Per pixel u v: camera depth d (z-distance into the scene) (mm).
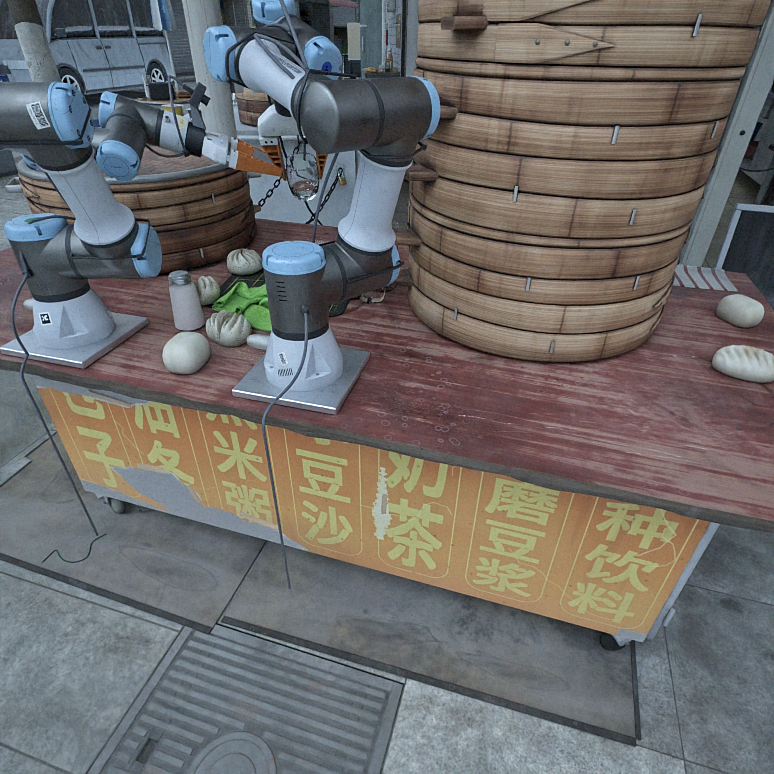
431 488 987
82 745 1001
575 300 819
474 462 696
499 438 730
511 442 723
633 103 659
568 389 835
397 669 1127
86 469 1317
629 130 678
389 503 1047
